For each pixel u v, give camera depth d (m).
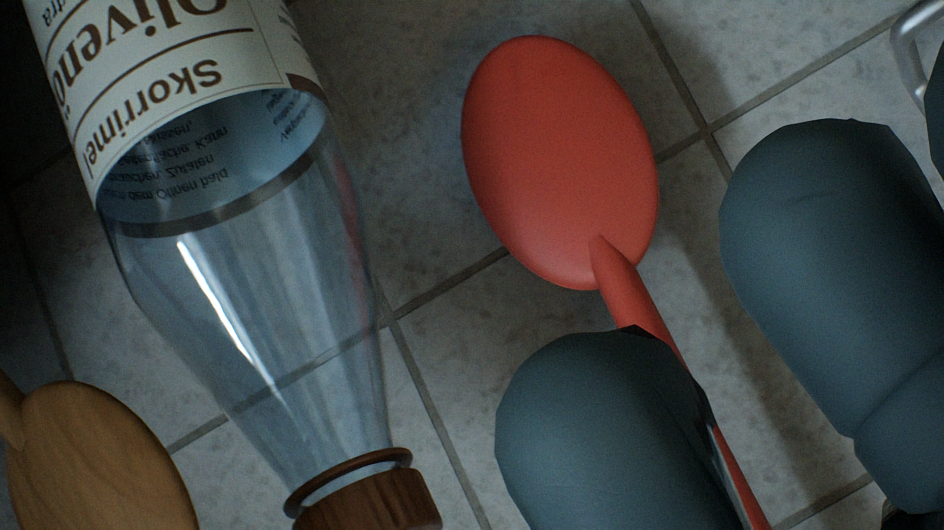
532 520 0.116
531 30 0.477
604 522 0.111
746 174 0.115
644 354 0.117
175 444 0.477
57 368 0.493
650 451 0.112
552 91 0.433
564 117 0.430
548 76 0.435
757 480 0.432
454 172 0.473
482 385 0.457
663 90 0.463
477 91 0.441
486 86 0.440
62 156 0.509
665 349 0.120
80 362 0.491
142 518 0.341
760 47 0.458
